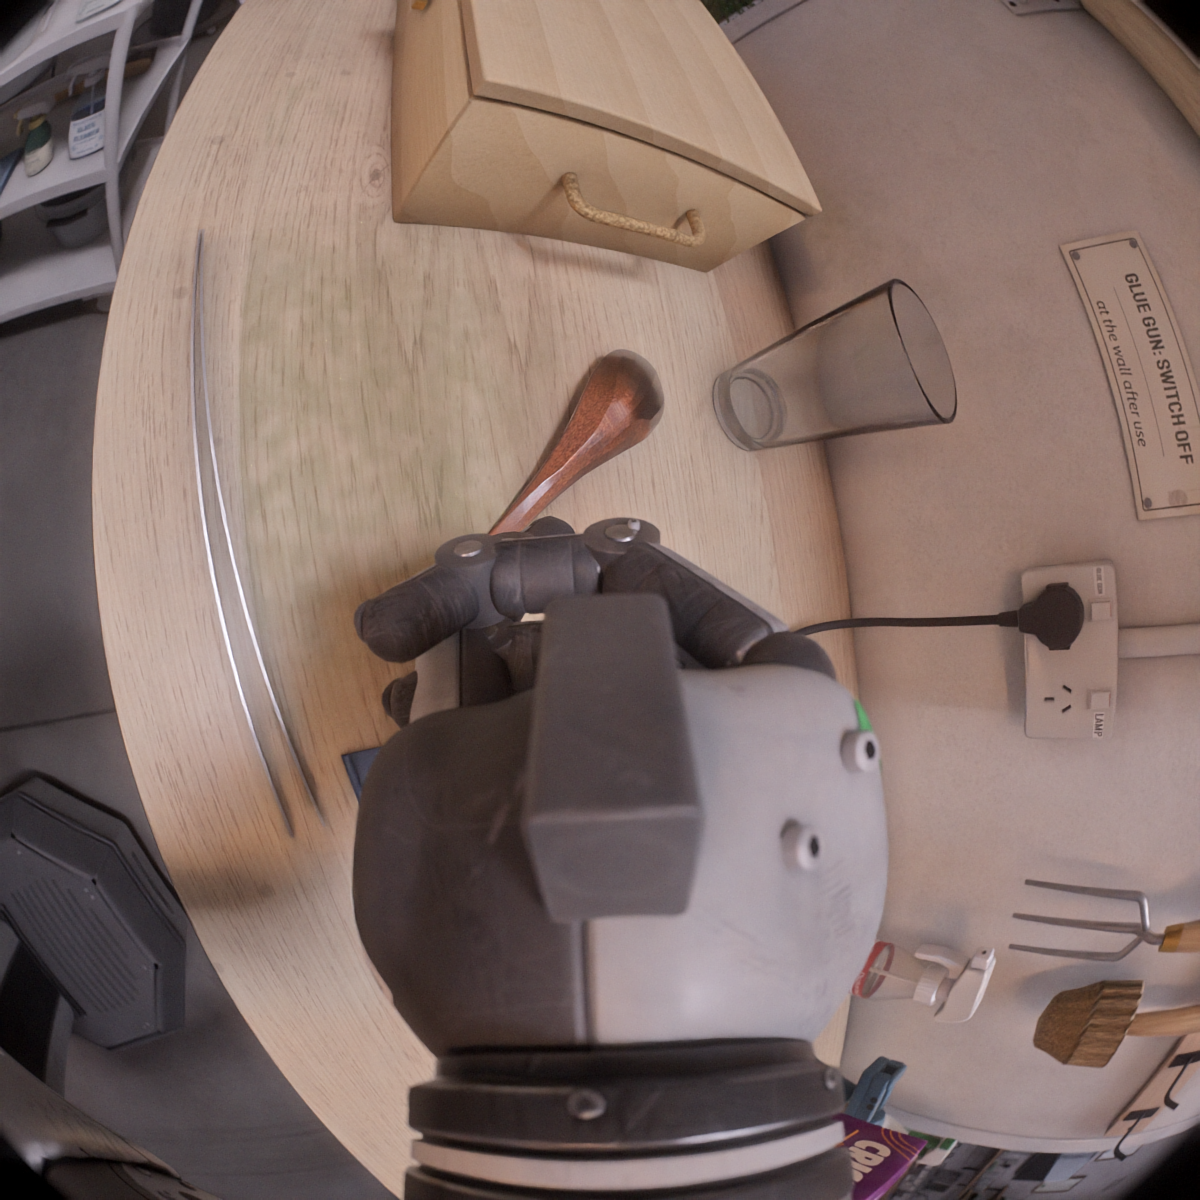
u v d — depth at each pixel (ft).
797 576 1.325
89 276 1.910
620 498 1.028
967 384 1.089
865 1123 0.700
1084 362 0.810
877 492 1.369
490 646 0.436
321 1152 2.473
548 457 0.905
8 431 1.942
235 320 0.644
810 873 0.205
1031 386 0.947
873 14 0.783
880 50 0.857
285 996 0.603
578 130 0.641
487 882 0.189
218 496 0.640
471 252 0.876
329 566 0.731
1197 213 0.324
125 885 1.872
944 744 1.280
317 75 0.662
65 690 2.253
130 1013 1.529
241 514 0.659
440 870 0.208
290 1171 2.182
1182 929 0.432
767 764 0.217
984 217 0.892
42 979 1.115
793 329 1.432
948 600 1.241
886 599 1.396
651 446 1.080
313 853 0.677
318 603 0.720
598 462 0.937
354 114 0.725
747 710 0.235
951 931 1.233
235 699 0.640
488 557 0.399
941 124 0.856
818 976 0.180
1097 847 0.864
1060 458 0.927
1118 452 0.791
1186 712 0.674
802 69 1.101
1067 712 0.880
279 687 0.678
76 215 1.440
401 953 0.205
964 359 1.077
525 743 0.225
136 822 2.448
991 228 0.890
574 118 0.617
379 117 0.757
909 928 1.364
